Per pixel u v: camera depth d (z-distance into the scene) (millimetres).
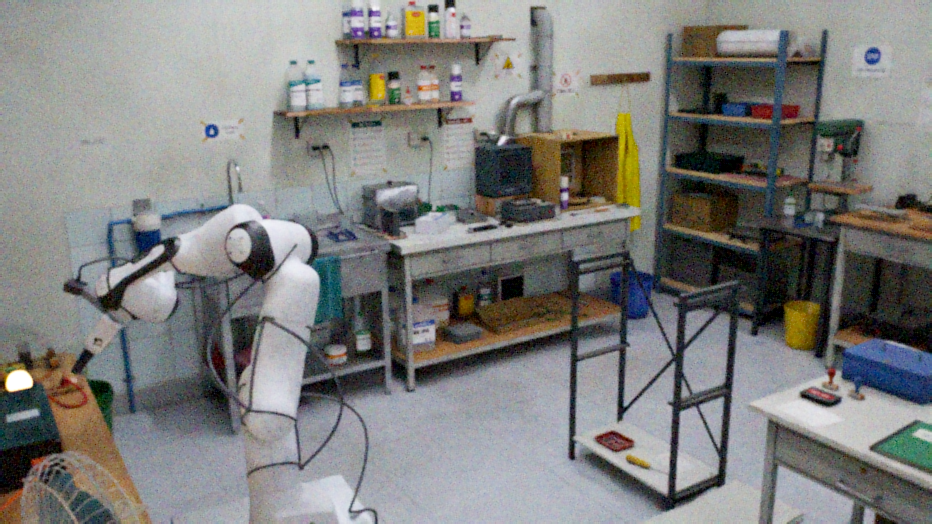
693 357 4639
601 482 3341
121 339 3945
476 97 4731
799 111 5085
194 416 3996
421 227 4230
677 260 5722
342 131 4328
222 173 4034
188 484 3376
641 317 5288
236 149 4046
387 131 4471
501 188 4559
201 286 1921
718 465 3459
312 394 1863
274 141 4141
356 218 4484
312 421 3923
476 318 4834
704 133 5743
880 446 2033
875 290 4761
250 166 4102
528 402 4093
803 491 3251
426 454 3591
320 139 4272
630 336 4983
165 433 3825
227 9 3876
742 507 2969
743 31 4951
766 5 5166
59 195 3662
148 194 3867
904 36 4463
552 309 4974
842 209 4799
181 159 3914
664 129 5525
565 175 5026
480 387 4280
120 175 3781
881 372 2365
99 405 3655
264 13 3973
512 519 3092
